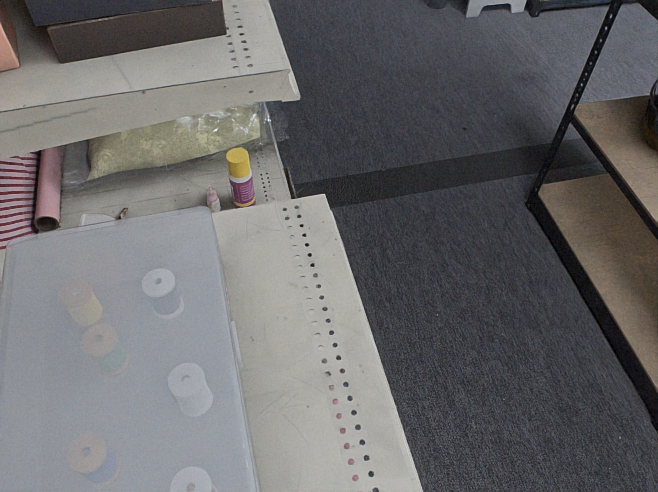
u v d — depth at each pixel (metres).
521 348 1.751
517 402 1.644
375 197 2.122
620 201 2.003
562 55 2.719
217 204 1.129
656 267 1.827
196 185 1.193
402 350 1.740
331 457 0.436
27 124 0.461
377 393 0.468
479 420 1.609
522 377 1.692
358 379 0.475
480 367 1.710
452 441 1.571
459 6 2.969
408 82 2.553
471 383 1.678
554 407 1.636
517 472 1.521
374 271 1.918
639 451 1.558
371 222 2.048
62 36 0.465
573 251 1.865
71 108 0.461
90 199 1.164
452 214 2.079
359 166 2.220
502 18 2.908
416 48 2.719
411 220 2.058
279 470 0.429
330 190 2.139
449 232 2.027
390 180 2.177
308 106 2.435
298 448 0.439
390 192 2.139
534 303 1.852
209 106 0.494
